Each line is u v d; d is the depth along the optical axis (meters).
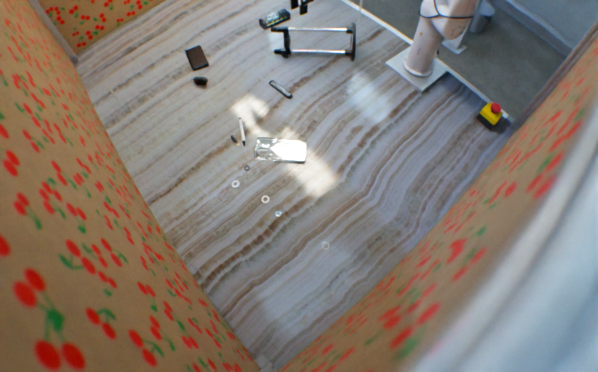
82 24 1.202
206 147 1.010
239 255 0.858
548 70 2.311
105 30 1.310
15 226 0.226
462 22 0.789
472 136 0.992
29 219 0.257
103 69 1.217
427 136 0.997
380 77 1.112
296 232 0.879
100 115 1.101
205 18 1.315
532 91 2.199
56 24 1.109
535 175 0.245
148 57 1.223
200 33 1.267
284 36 1.099
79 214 0.391
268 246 0.866
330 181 0.941
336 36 1.217
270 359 0.738
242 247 0.867
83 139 0.667
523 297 0.051
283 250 0.859
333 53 1.148
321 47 1.190
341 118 1.037
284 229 0.885
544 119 0.473
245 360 0.654
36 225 0.264
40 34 0.840
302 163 0.970
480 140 0.984
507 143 0.888
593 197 0.055
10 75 0.404
